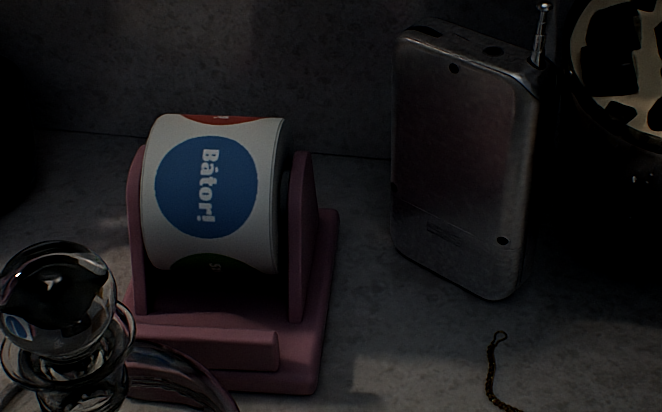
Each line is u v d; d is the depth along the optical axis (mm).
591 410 350
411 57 348
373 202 453
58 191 466
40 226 445
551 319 388
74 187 469
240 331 345
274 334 344
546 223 437
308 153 371
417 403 354
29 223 447
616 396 355
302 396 358
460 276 397
